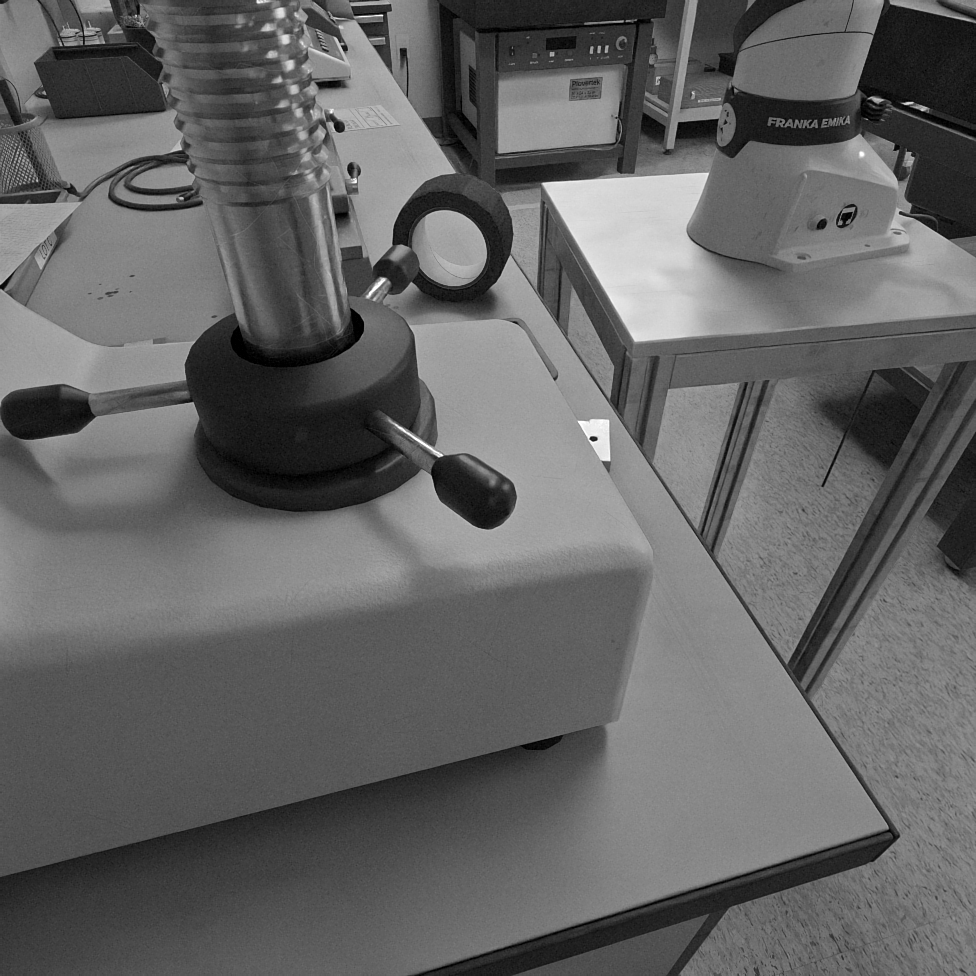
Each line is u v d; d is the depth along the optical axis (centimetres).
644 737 35.3
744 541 161.2
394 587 23.2
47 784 24.8
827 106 59.5
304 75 19.3
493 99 299.0
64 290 73.2
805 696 37.1
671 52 403.1
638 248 70.6
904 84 143.1
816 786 33.3
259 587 22.5
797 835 31.7
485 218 63.5
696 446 187.4
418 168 101.0
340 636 23.3
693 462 182.4
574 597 25.3
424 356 33.9
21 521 23.5
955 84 132.1
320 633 22.9
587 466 28.2
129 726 23.7
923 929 102.7
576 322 238.2
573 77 306.2
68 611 21.4
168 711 23.7
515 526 25.3
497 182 342.3
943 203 259.8
